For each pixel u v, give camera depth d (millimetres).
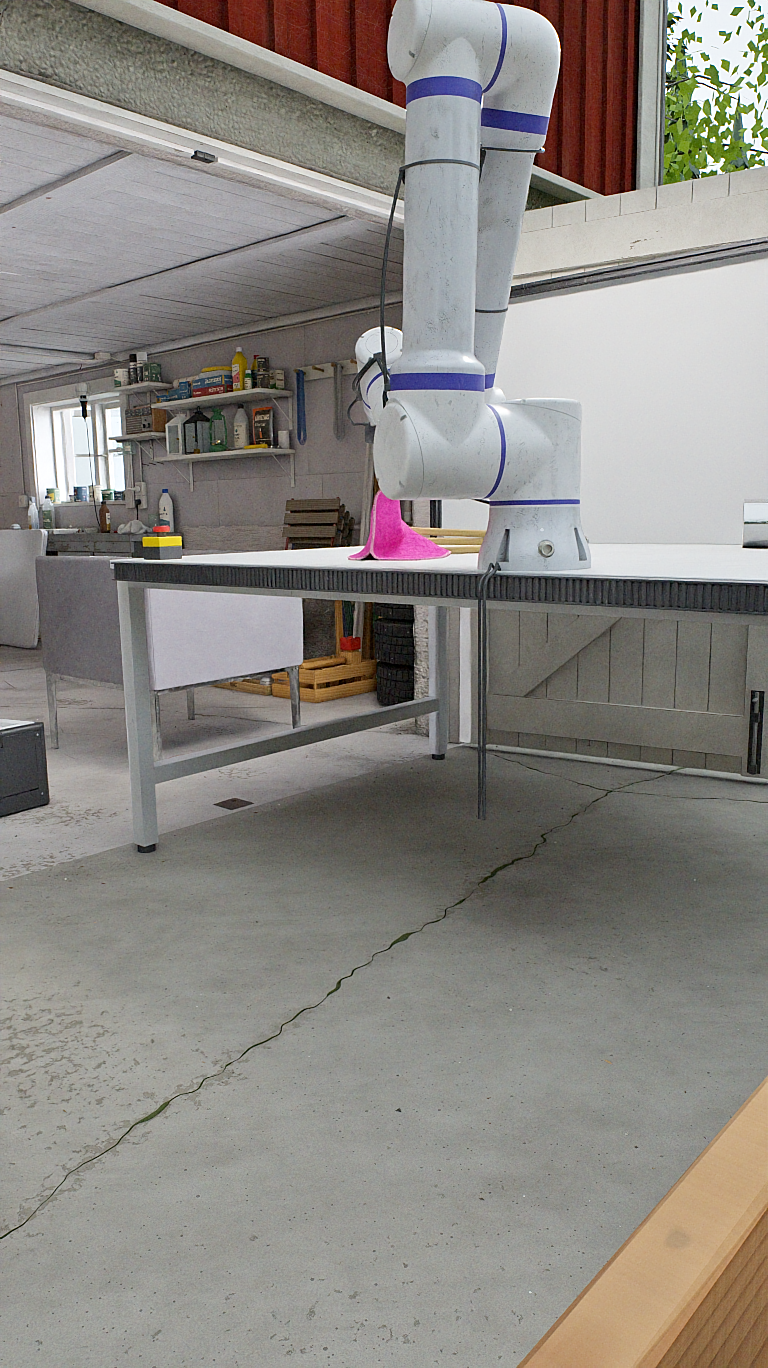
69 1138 1373
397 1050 1585
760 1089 134
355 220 3505
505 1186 1260
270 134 2728
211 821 2799
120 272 4278
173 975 1860
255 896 2241
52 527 7161
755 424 2613
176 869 2422
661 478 2809
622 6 3908
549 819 2760
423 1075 1513
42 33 2226
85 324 5410
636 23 3997
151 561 2316
